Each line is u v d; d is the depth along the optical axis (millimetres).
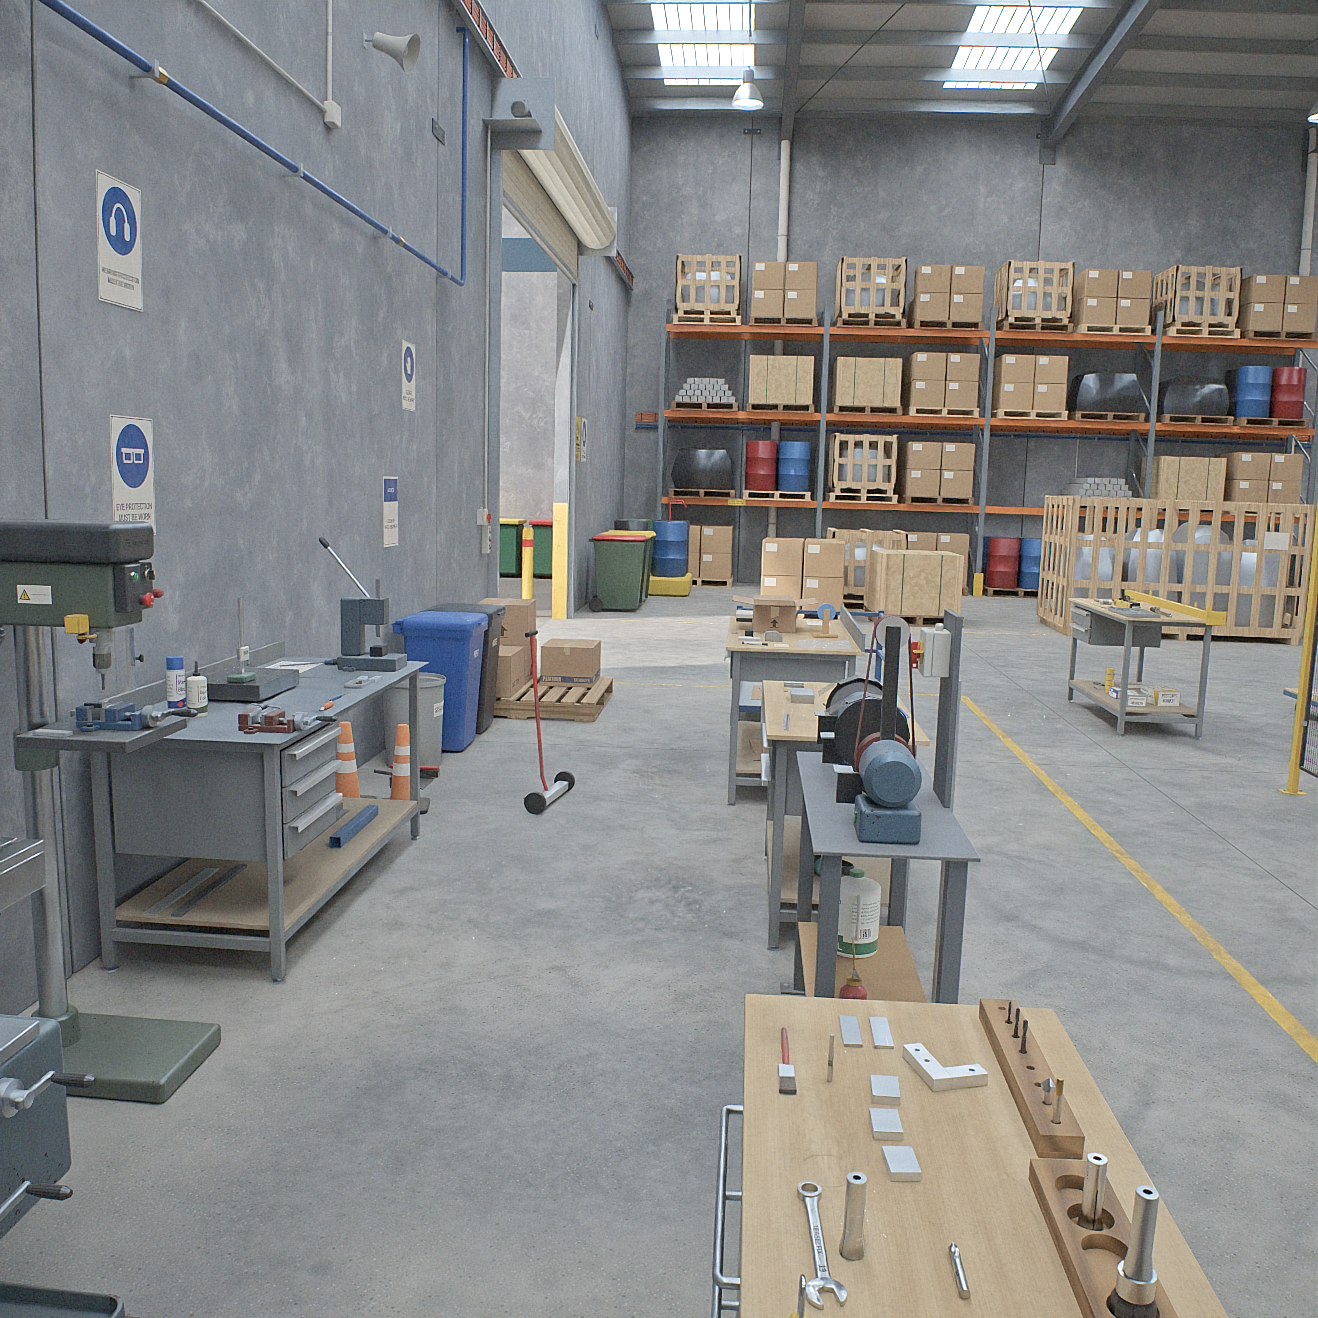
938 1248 1326
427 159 7858
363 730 7013
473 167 9133
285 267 5560
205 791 3916
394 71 7057
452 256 8624
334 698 4534
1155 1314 1167
